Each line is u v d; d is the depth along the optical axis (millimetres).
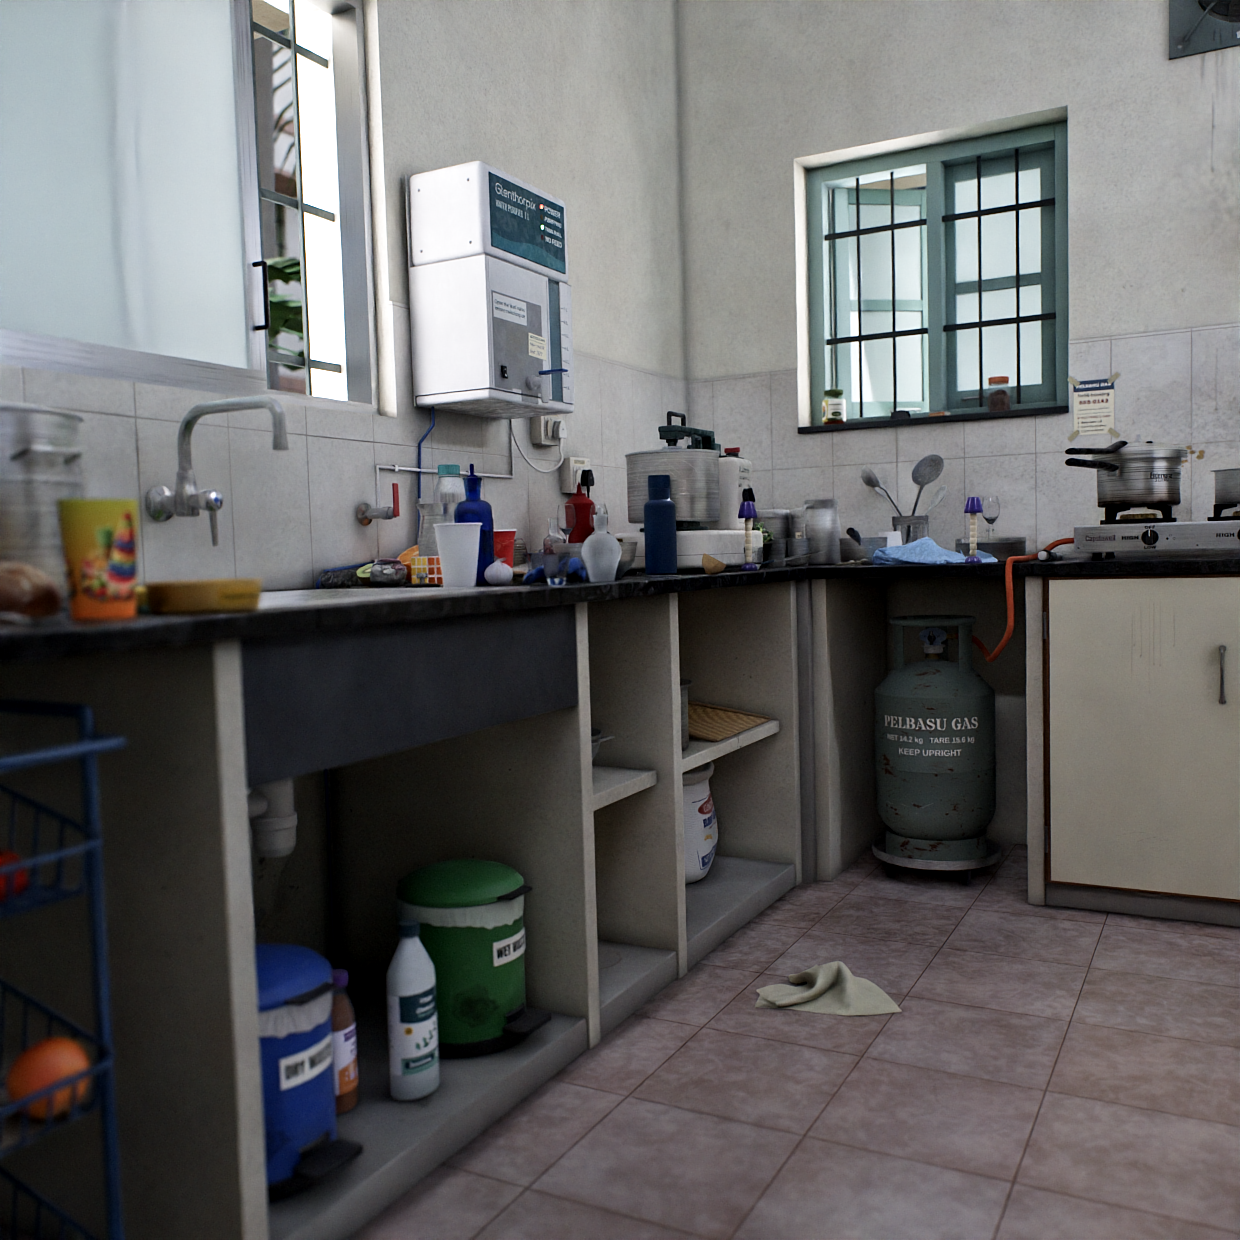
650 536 2614
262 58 7990
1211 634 2607
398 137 2528
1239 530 2639
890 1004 2257
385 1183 1599
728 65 3690
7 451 1387
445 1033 1932
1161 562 2635
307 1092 1543
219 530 2079
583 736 2066
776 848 3086
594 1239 1516
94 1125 1483
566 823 2082
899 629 3088
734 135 3697
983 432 3388
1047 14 3238
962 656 3035
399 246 2532
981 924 2715
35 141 1826
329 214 2543
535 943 2132
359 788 2308
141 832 1403
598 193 3313
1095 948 2534
